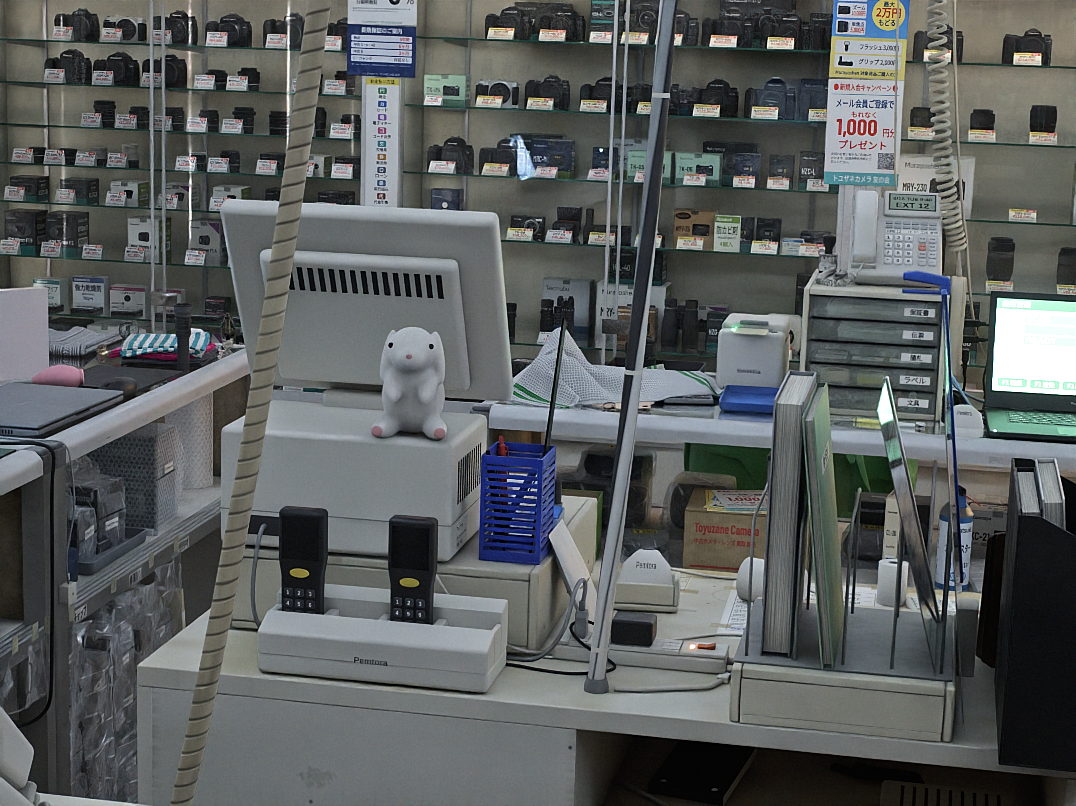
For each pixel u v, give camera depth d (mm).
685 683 2460
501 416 4119
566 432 4097
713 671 2494
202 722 1590
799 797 2660
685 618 2724
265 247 2606
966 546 4032
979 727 2339
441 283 2561
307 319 2639
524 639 2533
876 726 2296
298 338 2662
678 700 2398
